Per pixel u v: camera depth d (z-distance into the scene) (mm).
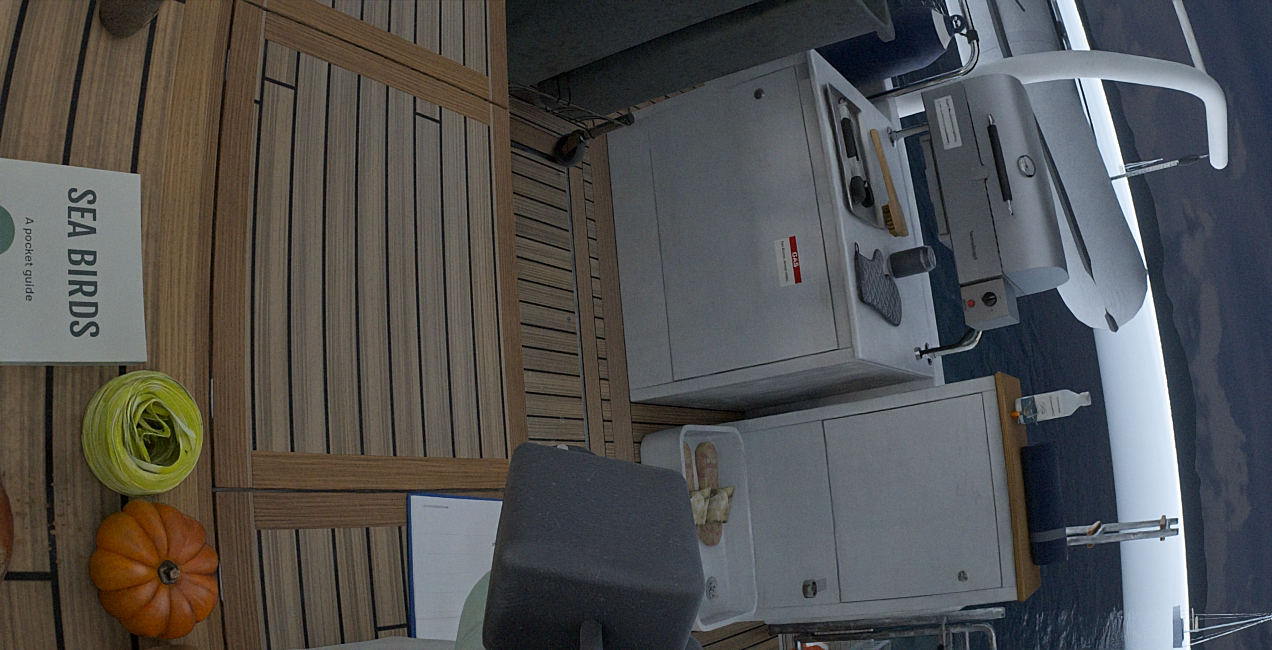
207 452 837
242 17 960
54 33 477
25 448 428
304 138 1019
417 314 1126
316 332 987
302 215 999
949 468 2114
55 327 446
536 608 130
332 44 1077
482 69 1324
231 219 913
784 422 2392
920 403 2190
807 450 2343
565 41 1656
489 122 1315
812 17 1651
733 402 2478
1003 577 1992
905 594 2130
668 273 2244
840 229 1979
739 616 2258
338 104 1073
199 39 578
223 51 932
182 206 551
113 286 484
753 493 2417
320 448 960
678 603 131
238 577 833
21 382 433
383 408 1049
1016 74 2488
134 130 525
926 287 2498
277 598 867
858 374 2174
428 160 1193
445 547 1078
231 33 946
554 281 2102
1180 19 3087
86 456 450
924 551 2120
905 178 2548
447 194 1213
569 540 133
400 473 1049
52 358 441
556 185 2181
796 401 2616
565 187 2210
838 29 1706
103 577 417
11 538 378
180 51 564
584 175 2289
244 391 890
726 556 2409
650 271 2275
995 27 3174
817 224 2026
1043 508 2031
